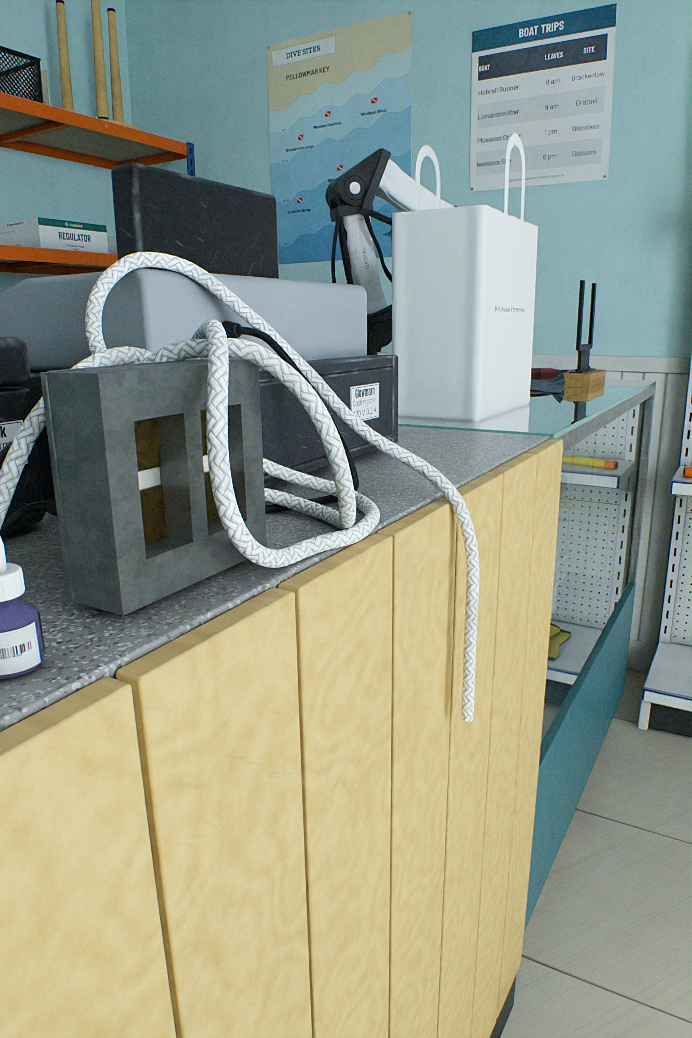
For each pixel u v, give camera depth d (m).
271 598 0.375
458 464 0.714
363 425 0.568
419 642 0.549
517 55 2.004
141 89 2.705
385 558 0.477
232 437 0.402
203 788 0.336
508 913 0.970
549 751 1.146
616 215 1.983
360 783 0.489
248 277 0.595
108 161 2.689
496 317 1.037
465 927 0.782
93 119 2.159
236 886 0.371
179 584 0.368
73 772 0.265
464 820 0.719
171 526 0.379
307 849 0.437
